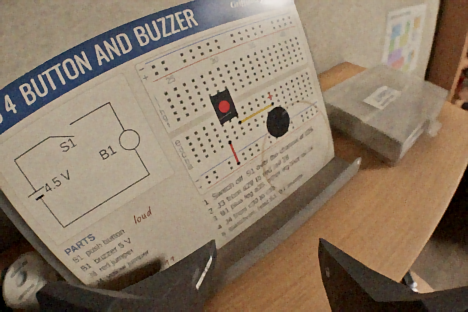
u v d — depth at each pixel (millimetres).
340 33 303
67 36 143
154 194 126
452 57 557
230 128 139
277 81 147
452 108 210
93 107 102
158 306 64
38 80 86
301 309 118
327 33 289
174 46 113
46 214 100
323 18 270
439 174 157
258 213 164
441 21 526
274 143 157
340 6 274
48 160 96
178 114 122
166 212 131
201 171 136
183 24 112
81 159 104
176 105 121
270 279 136
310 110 167
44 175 96
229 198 149
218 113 133
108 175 112
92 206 111
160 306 65
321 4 256
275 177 164
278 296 127
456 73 570
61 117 95
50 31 134
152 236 130
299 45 150
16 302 119
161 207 129
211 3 116
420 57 563
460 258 901
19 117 86
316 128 174
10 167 87
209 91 128
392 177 169
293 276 134
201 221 143
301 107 162
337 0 266
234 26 125
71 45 149
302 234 154
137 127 114
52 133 95
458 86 759
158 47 109
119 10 154
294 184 175
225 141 139
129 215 121
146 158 119
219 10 119
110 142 109
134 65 106
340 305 77
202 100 127
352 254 135
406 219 140
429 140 186
